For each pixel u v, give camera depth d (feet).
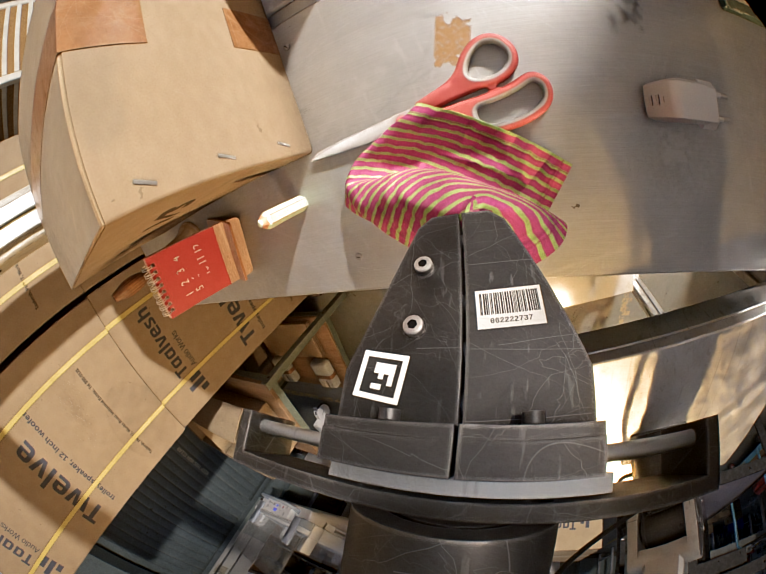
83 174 0.252
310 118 0.721
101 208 0.289
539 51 0.401
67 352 1.280
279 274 1.144
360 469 0.218
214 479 5.951
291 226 0.980
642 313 2.613
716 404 0.494
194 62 0.385
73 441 1.180
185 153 0.423
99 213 0.289
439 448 0.182
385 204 0.606
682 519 0.344
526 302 0.227
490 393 0.206
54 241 0.613
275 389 3.030
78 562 0.752
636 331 0.673
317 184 0.846
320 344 4.280
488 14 0.388
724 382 0.448
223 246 1.036
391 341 0.267
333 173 0.805
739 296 0.399
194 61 0.384
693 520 0.297
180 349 2.251
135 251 1.861
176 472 5.035
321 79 0.636
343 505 9.050
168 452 4.984
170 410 2.071
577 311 3.066
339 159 0.771
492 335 0.228
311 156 0.795
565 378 0.184
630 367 0.637
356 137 0.692
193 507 5.187
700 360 0.487
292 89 0.678
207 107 0.445
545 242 0.347
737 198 0.280
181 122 0.400
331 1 0.472
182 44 0.343
